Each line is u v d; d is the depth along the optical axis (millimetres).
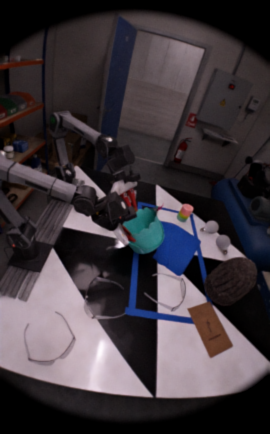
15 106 1571
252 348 657
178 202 1286
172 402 1098
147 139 4646
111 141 694
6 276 642
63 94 2990
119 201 534
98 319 641
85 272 762
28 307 612
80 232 908
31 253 680
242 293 686
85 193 505
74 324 611
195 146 3391
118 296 720
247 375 572
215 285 751
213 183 3541
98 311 662
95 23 2221
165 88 4079
